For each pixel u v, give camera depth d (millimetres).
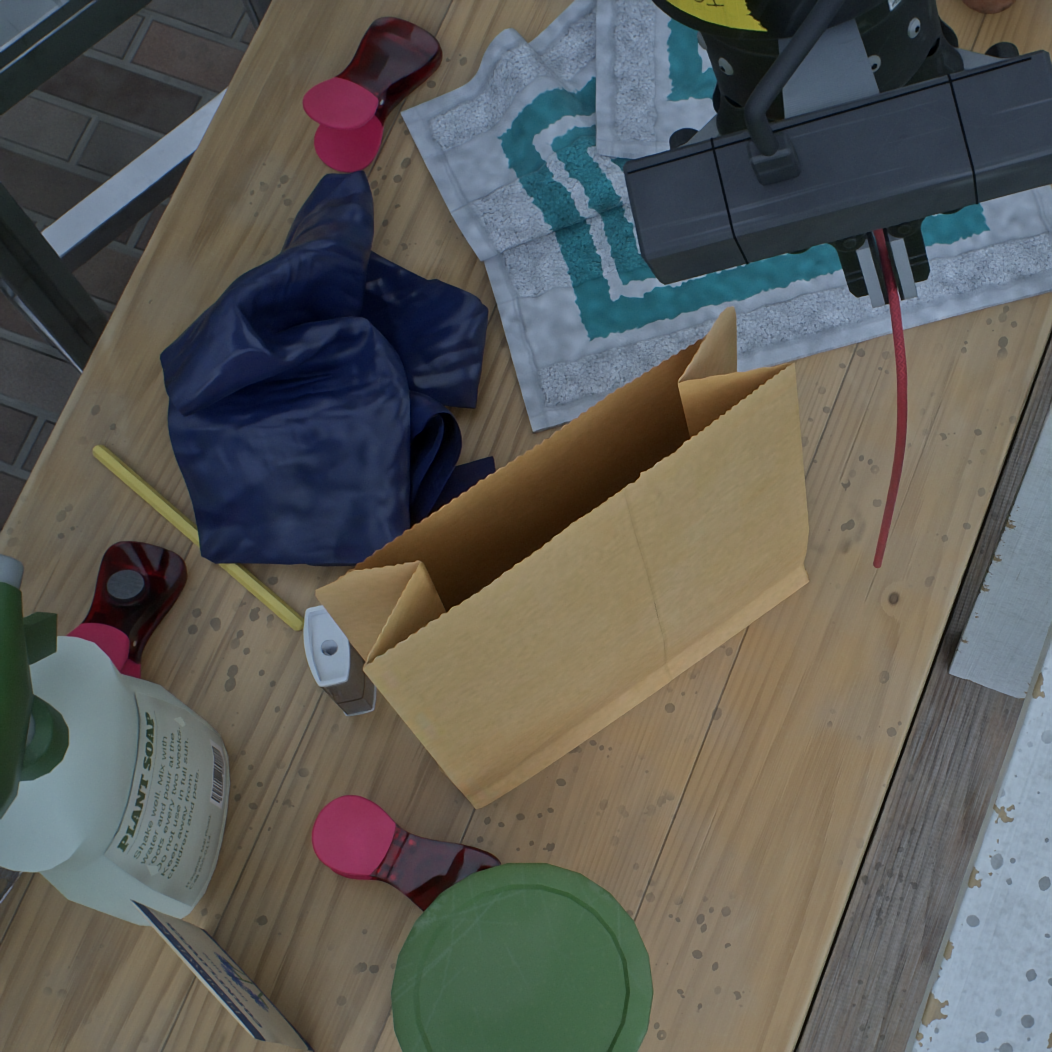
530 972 835
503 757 888
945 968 603
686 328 1022
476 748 847
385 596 738
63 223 1905
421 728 782
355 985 927
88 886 822
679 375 779
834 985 1430
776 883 947
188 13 2130
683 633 907
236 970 901
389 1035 922
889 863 1456
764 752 965
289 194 1041
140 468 996
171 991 924
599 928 841
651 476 723
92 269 2042
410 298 1010
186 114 2096
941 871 1455
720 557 849
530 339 1017
